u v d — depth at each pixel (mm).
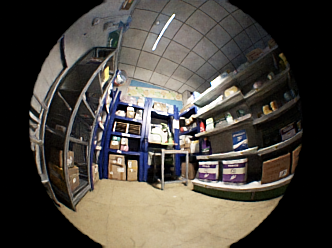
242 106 965
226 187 587
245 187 404
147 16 730
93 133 816
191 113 2302
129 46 1506
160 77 2716
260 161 550
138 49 1649
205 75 2476
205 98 1462
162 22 937
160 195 893
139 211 475
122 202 565
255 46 645
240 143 707
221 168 1121
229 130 1155
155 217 414
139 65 2188
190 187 1150
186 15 691
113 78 1127
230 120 879
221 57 1660
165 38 1390
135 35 1219
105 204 414
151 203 663
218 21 598
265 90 468
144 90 2711
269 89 416
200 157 1187
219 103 1027
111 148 1411
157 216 431
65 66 232
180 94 3451
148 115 1989
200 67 2196
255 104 747
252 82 750
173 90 3353
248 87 837
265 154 508
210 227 202
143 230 228
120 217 313
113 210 374
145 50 1711
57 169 166
